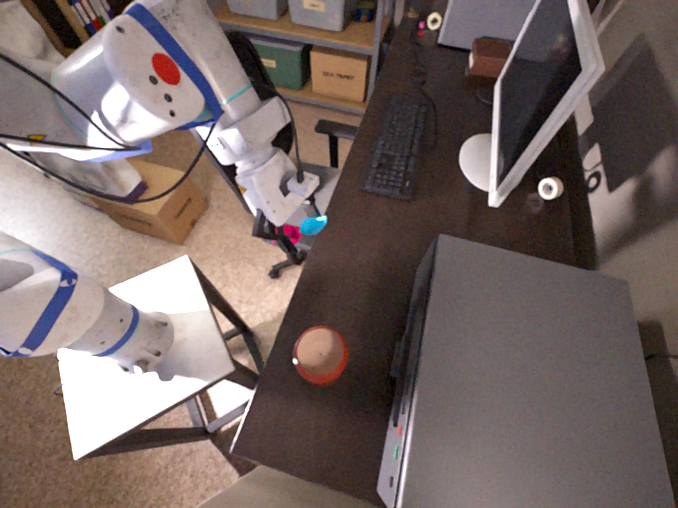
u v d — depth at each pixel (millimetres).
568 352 458
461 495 368
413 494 367
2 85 270
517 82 749
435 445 393
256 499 441
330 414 556
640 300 609
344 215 783
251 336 1417
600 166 837
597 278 522
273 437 535
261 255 1781
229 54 372
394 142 896
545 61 608
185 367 717
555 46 578
